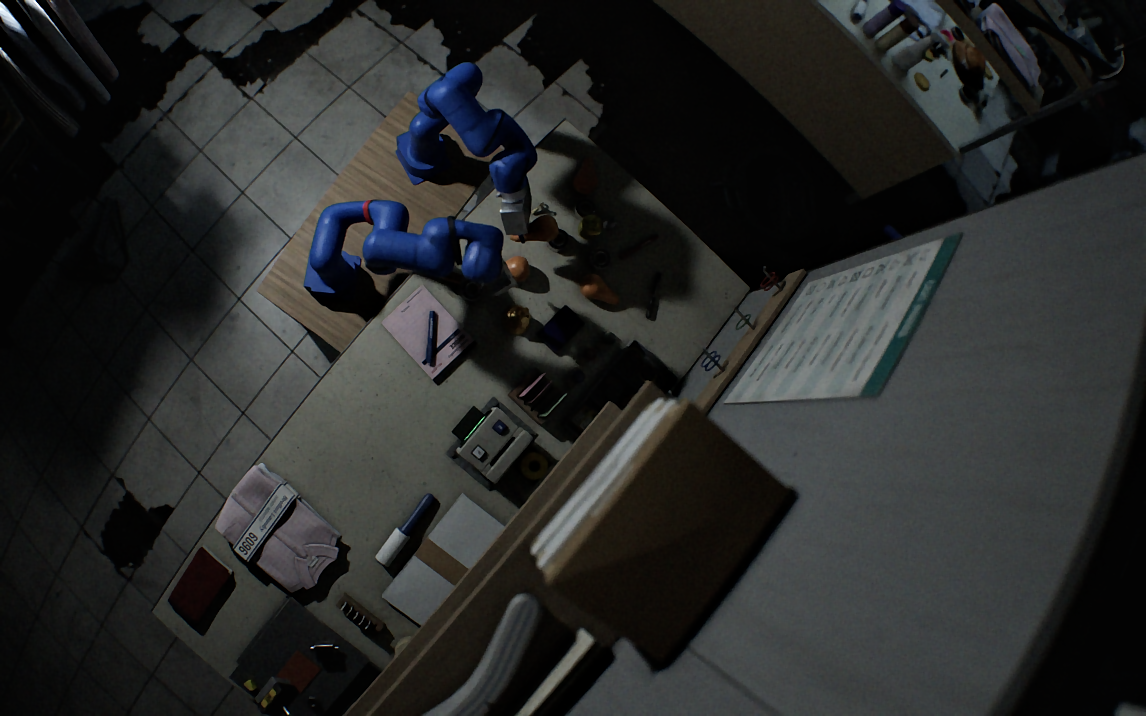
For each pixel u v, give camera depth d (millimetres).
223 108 2381
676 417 861
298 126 2464
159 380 2266
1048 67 1999
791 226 2935
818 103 2609
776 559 833
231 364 2351
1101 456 438
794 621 701
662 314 1820
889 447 789
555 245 1738
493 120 1352
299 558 1509
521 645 942
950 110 2204
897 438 786
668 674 827
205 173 2355
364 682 1538
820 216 3021
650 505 844
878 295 1118
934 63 2212
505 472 1573
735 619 805
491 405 1689
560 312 1740
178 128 2326
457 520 1625
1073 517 432
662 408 965
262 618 1507
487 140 1349
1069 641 373
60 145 2152
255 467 1484
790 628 697
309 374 2429
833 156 2836
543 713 970
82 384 2163
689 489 858
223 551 1496
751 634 751
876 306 1096
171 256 2304
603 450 1034
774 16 2334
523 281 1735
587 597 816
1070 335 577
